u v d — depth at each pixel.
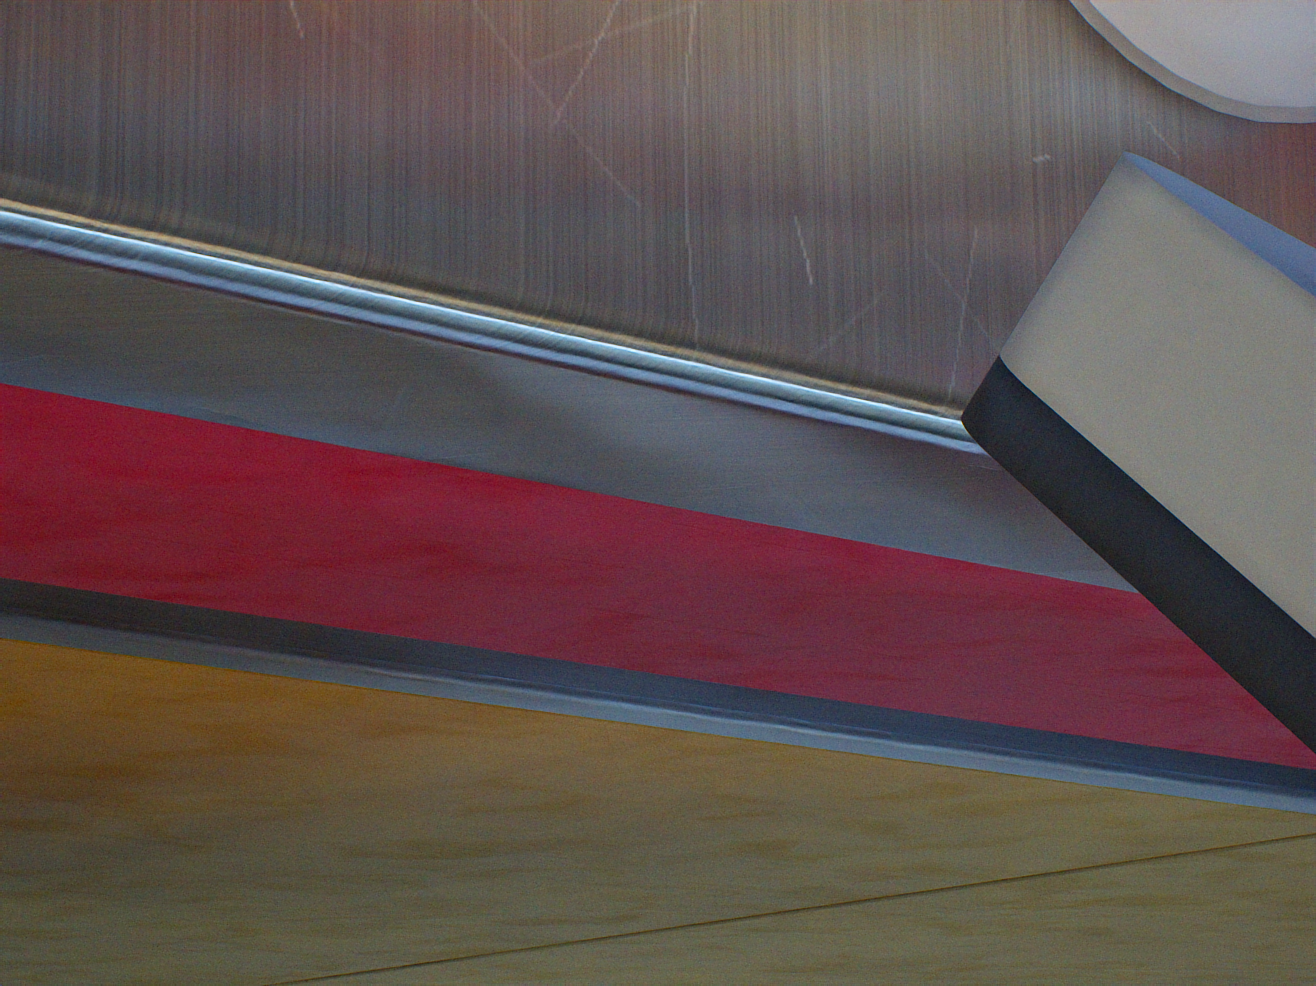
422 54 0.321
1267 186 0.395
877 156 0.356
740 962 1.004
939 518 0.390
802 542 0.503
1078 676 0.602
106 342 0.320
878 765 0.686
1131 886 0.861
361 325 0.317
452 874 0.824
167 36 0.303
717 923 0.920
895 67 0.360
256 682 0.597
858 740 0.660
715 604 0.542
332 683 0.600
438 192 0.319
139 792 0.706
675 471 0.369
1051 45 0.376
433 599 0.536
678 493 0.378
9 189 0.291
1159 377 0.076
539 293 0.325
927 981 1.060
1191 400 0.075
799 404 0.347
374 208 0.314
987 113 0.367
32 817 0.735
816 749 0.668
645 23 0.339
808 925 0.925
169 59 0.303
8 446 0.446
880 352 0.351
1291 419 0.072
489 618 0.550
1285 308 0.073
